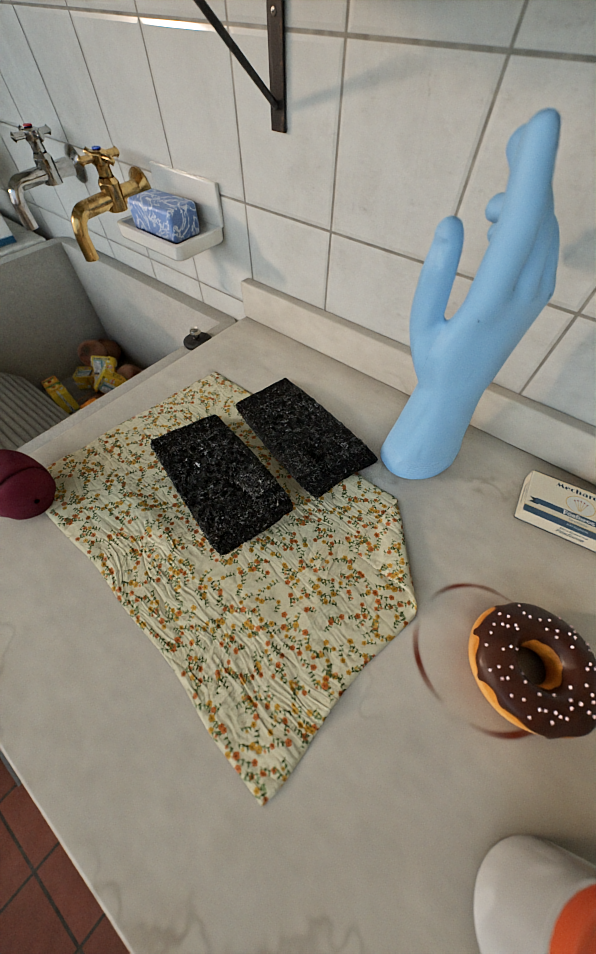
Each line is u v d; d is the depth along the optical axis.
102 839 0.248
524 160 0.199
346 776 0.268
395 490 0.412
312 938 0.223
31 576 0.353
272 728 0.282
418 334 0.297
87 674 0.305
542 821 0.254
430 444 0.374
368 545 0.371
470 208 0.331
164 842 0.247
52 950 0.785
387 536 0.373
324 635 0.323
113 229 0.718
